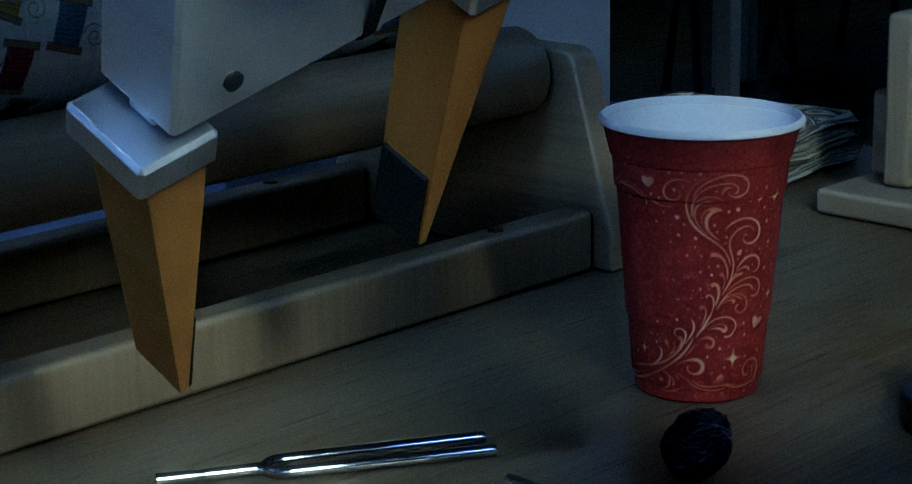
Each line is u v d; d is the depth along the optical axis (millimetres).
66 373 818
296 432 826
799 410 843
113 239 638
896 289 1005
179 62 559
